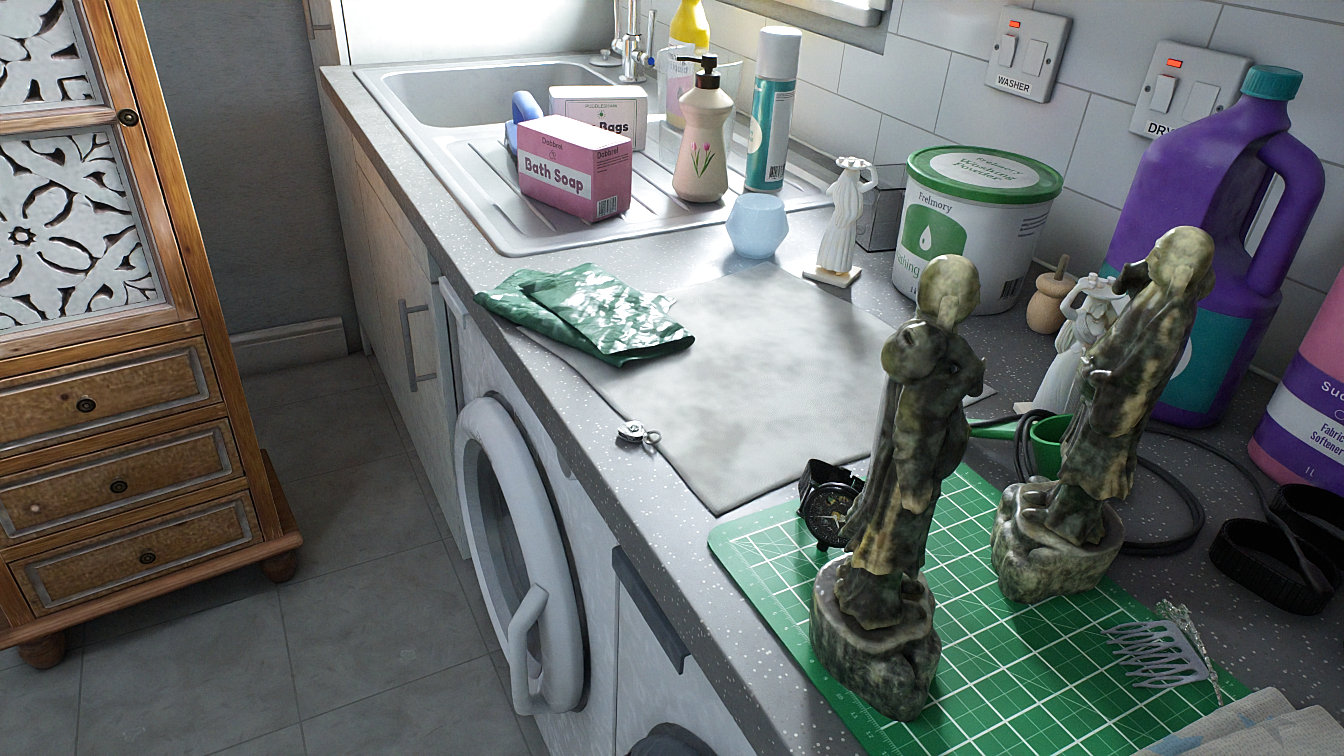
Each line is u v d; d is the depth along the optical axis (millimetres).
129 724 1411
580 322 749
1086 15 842
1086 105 863
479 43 1683
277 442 2066
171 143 1214
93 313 1271
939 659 445
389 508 1885
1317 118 685
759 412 677
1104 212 871
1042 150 921
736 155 1247
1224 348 639
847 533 439
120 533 1452
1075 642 490
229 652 1541
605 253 924
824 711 447
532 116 1098
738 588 518
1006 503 550
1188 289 415
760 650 479
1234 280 629
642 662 833
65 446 1333
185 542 1528
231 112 1983
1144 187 653
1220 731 439
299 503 1885
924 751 427
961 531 566
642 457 623
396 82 1558
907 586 464
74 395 1304
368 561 1747
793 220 1030
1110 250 697
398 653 1556
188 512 1503
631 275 881
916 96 1069
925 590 468
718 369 730
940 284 364
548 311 776
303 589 1675
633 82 1555
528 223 996
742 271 898
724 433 651
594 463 614
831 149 1242
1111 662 479
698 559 537
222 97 1959
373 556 1759
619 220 1016
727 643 482
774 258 933
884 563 413
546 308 786
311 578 1701
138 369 1338
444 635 1595
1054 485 552
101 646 1540
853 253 954
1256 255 620
